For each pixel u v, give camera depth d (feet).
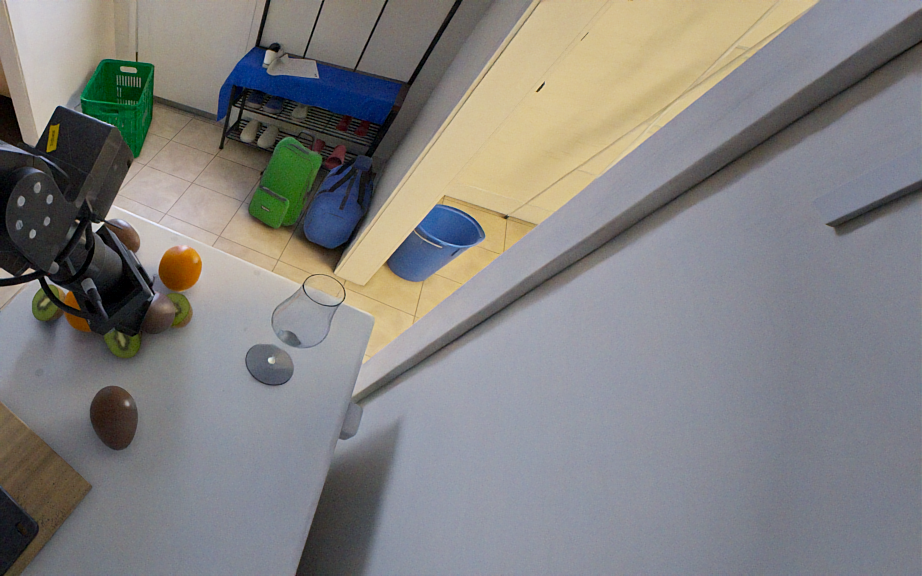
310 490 1.334
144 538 1.246
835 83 0.688
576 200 1.172
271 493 1.327
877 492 0.452
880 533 0.437
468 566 0.937
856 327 0.534
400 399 1.717
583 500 0.761
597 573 0.676
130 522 1.272
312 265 5.704
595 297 0.983
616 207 1.002
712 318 0.707
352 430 1.542
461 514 1.041
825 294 0.580
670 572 0.587
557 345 1.022
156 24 7.127
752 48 3.510
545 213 6.091
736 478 0.571
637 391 0.768
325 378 1.576
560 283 1.129
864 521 0.451
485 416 1.145
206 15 6.580
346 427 1.548
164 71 7.723
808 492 0.501
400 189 4.241
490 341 1.307
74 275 1.014
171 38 7.172
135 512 1.289
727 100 0.850
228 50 6.807
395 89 5.633
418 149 4.426
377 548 1.322
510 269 1.321
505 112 3.317
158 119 7.946
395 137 6.440
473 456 1.109
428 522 1.147
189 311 1.571
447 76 5.120
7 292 5.352
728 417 0.615
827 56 0.700
